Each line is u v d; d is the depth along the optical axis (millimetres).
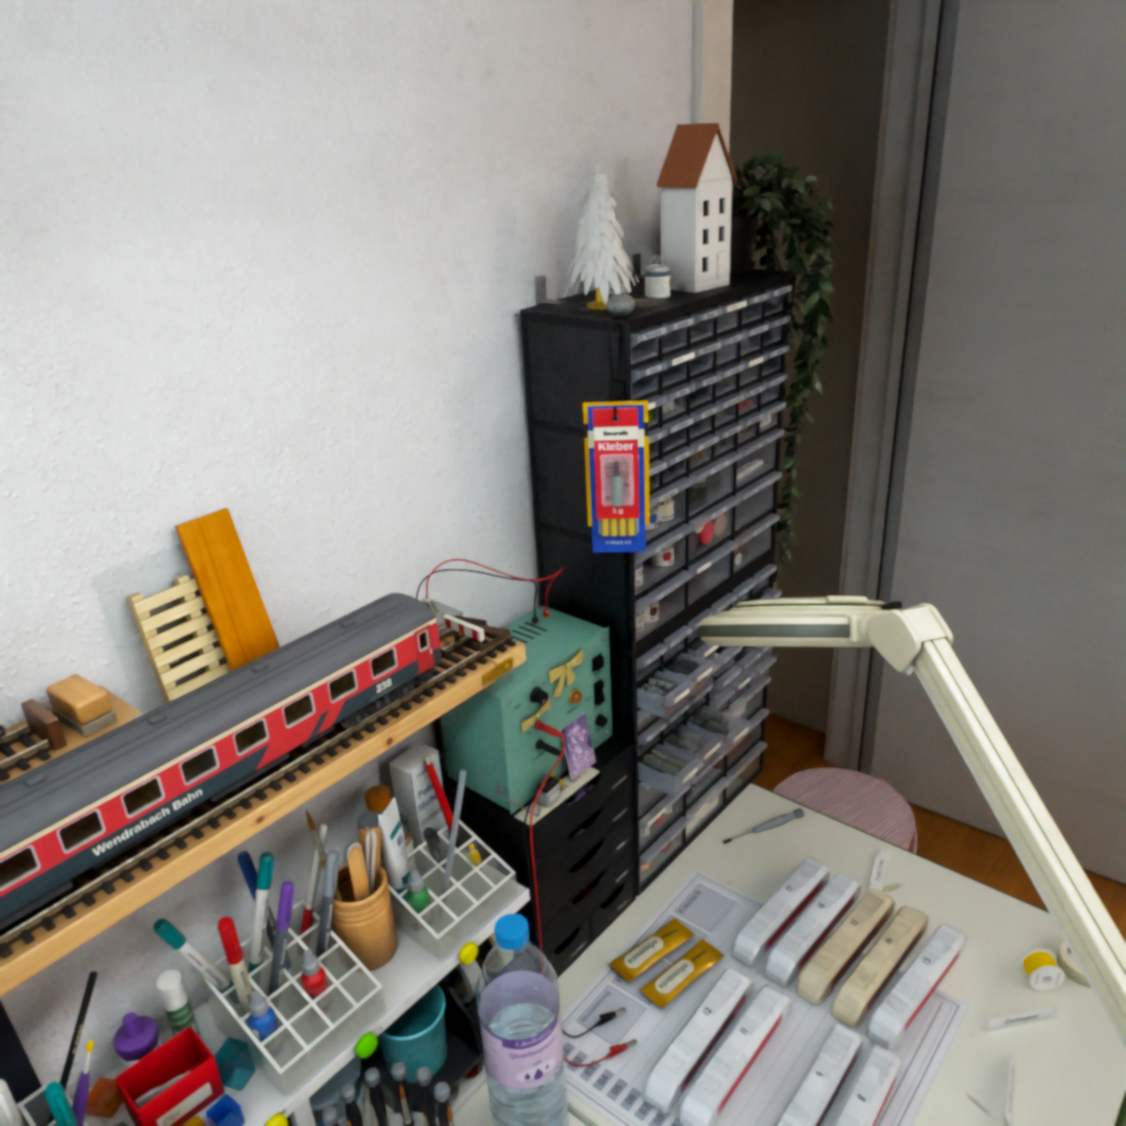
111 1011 925
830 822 1495
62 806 665
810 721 2944
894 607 868
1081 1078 1090
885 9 2078
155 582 847
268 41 803
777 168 1194
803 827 1488
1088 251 1857
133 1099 881
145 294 777
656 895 1374
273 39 806
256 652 885
